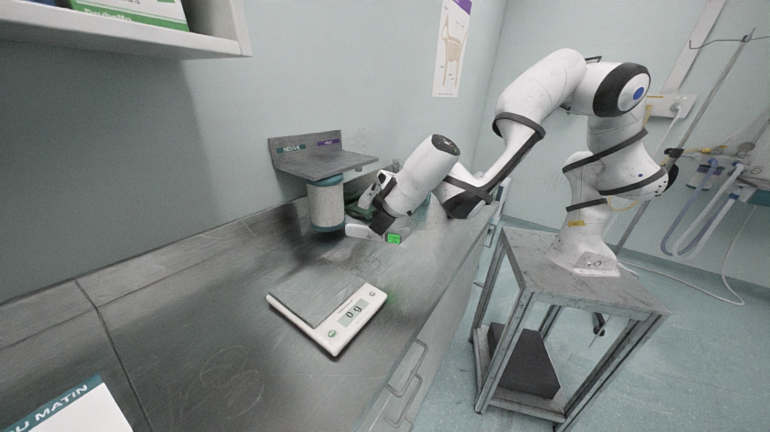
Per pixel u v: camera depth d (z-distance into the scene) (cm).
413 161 47.3
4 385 37.2
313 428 34.1
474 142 262.1
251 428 33.8
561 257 83.9
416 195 49.8
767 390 127.8
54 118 40.5
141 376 39.1
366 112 103.7
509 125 50.4
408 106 130.2
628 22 178.5
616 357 79.3
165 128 52.1
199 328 47.1
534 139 49.1
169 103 51.5
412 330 48.9
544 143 234.6
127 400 36.1
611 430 108.5
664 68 176.9
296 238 76.6
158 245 57.1
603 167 70.0
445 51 146.3
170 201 56.5
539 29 207.0
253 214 73.2
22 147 38.9
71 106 41.5
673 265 213.7
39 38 31.1
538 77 48.1
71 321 47.2
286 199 82.9
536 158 243.0
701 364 138.7
